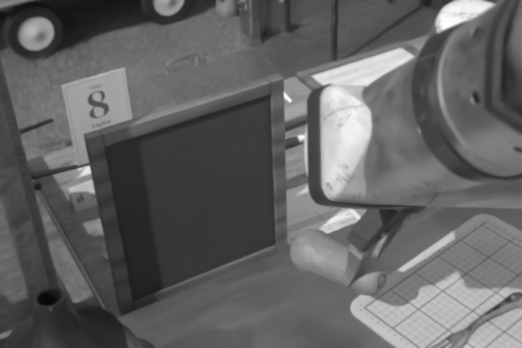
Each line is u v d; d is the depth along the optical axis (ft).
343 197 2.182
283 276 3.785
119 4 13.175
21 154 3.302
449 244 3.907
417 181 1.938
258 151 4.150
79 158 4.287
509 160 1.610
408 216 3.160
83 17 12.834
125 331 2.734
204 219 4.211
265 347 3.445
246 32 11.790
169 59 11.636
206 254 4.350
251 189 4.265
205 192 4.118
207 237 4.289
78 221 4.986
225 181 4.146
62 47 12.052
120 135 3.669
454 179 1.831
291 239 4.775
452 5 2.465
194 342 3.482
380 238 2.984
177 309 3.641
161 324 3.572
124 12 12.930
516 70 1.404
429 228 4.017
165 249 4.186
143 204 3.962
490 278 3.714
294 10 12.041
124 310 4.245
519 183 2.249
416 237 3.967
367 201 2.218
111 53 11.846
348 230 4.027
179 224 4.144
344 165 2.094
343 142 2.071
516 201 2.309
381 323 3.520
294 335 3.493
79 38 12.265
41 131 10.255
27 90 11.084
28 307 3.729
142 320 3.595
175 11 12.457
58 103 10.782
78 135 4.208
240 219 4.339
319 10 12.267
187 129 3.857
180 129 3.837
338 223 4.875
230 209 4.265
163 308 3.649
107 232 3.921
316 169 2.216
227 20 12.567
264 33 12.101
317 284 3.734
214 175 4.089
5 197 3.284
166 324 3.571
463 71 1.566
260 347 3.446
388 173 1.995
